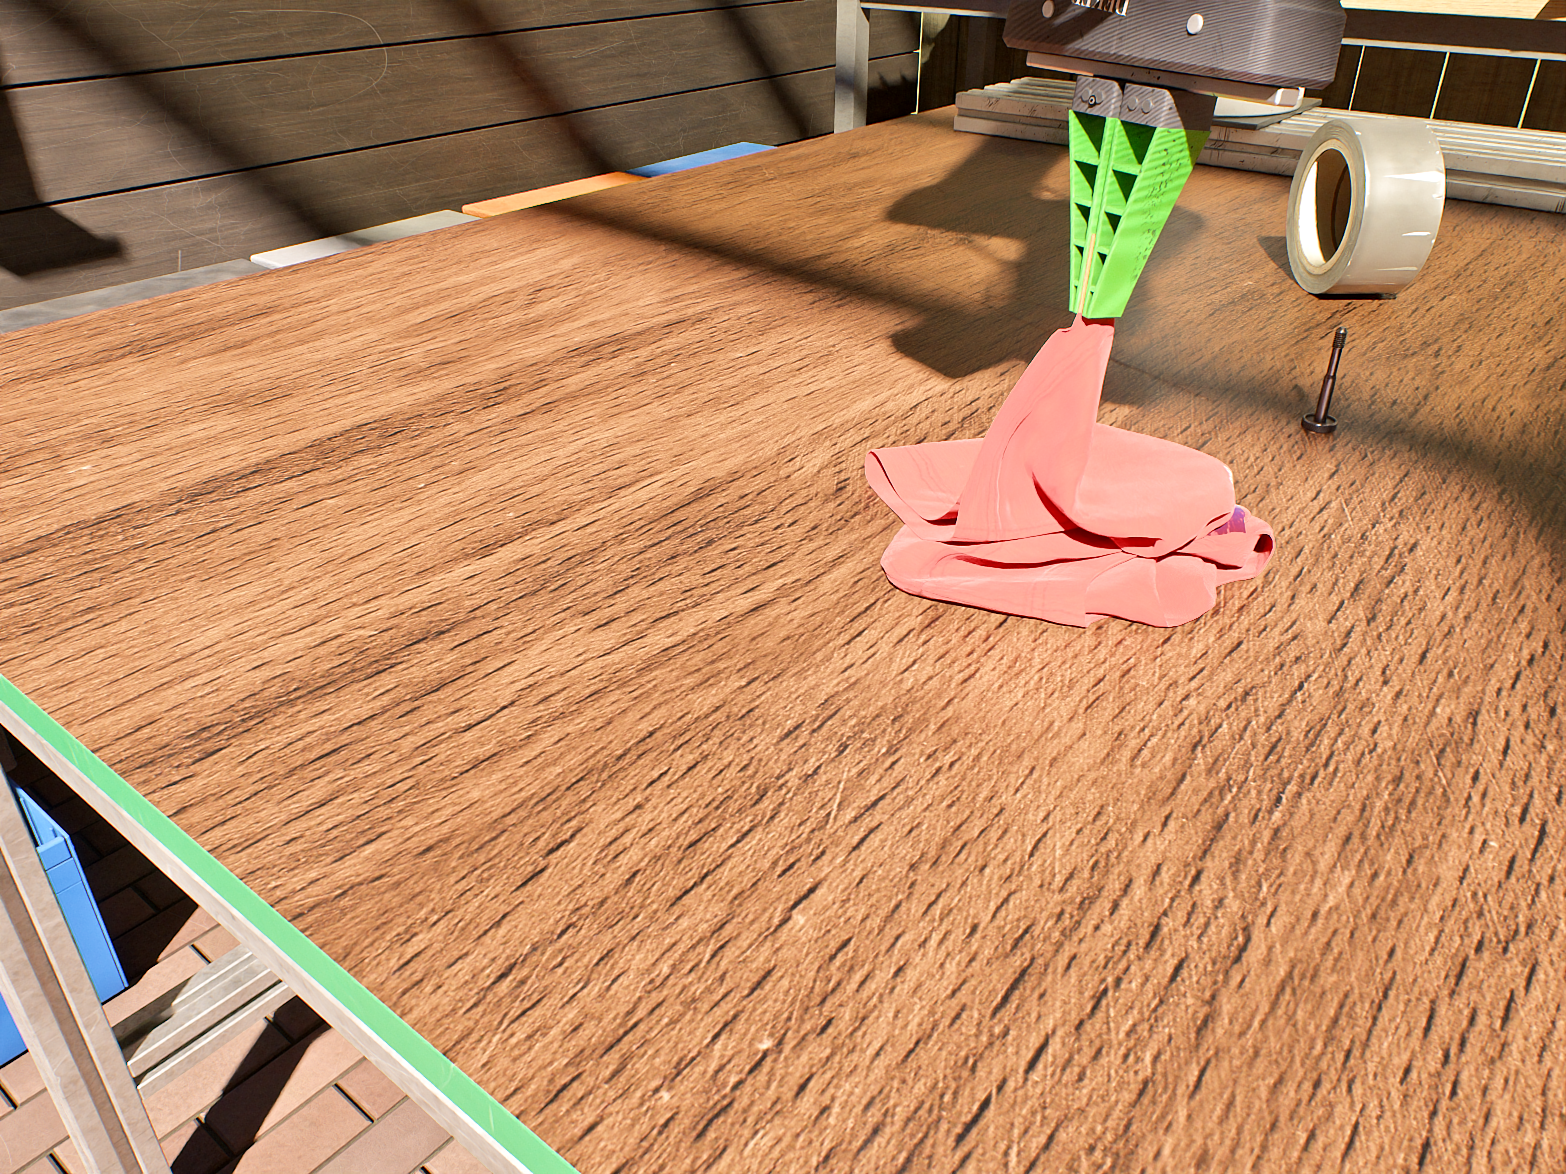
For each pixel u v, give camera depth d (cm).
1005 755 39.3
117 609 47.0
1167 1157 27.0
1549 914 33.3
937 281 85.1
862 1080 28.7
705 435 61.7
